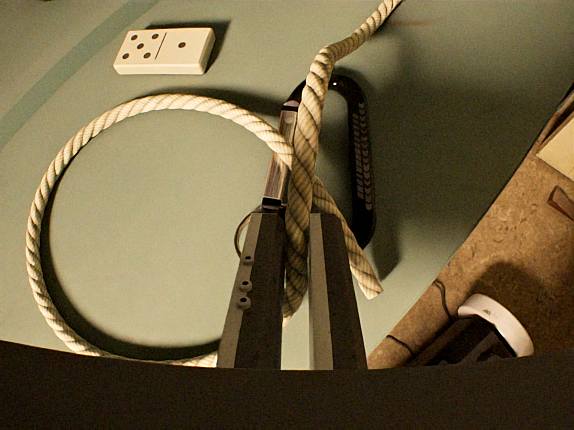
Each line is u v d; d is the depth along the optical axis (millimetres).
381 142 150
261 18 177
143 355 133
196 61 161
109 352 134
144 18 187
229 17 179
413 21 169
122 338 136
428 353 734
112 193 155
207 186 151
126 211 152
